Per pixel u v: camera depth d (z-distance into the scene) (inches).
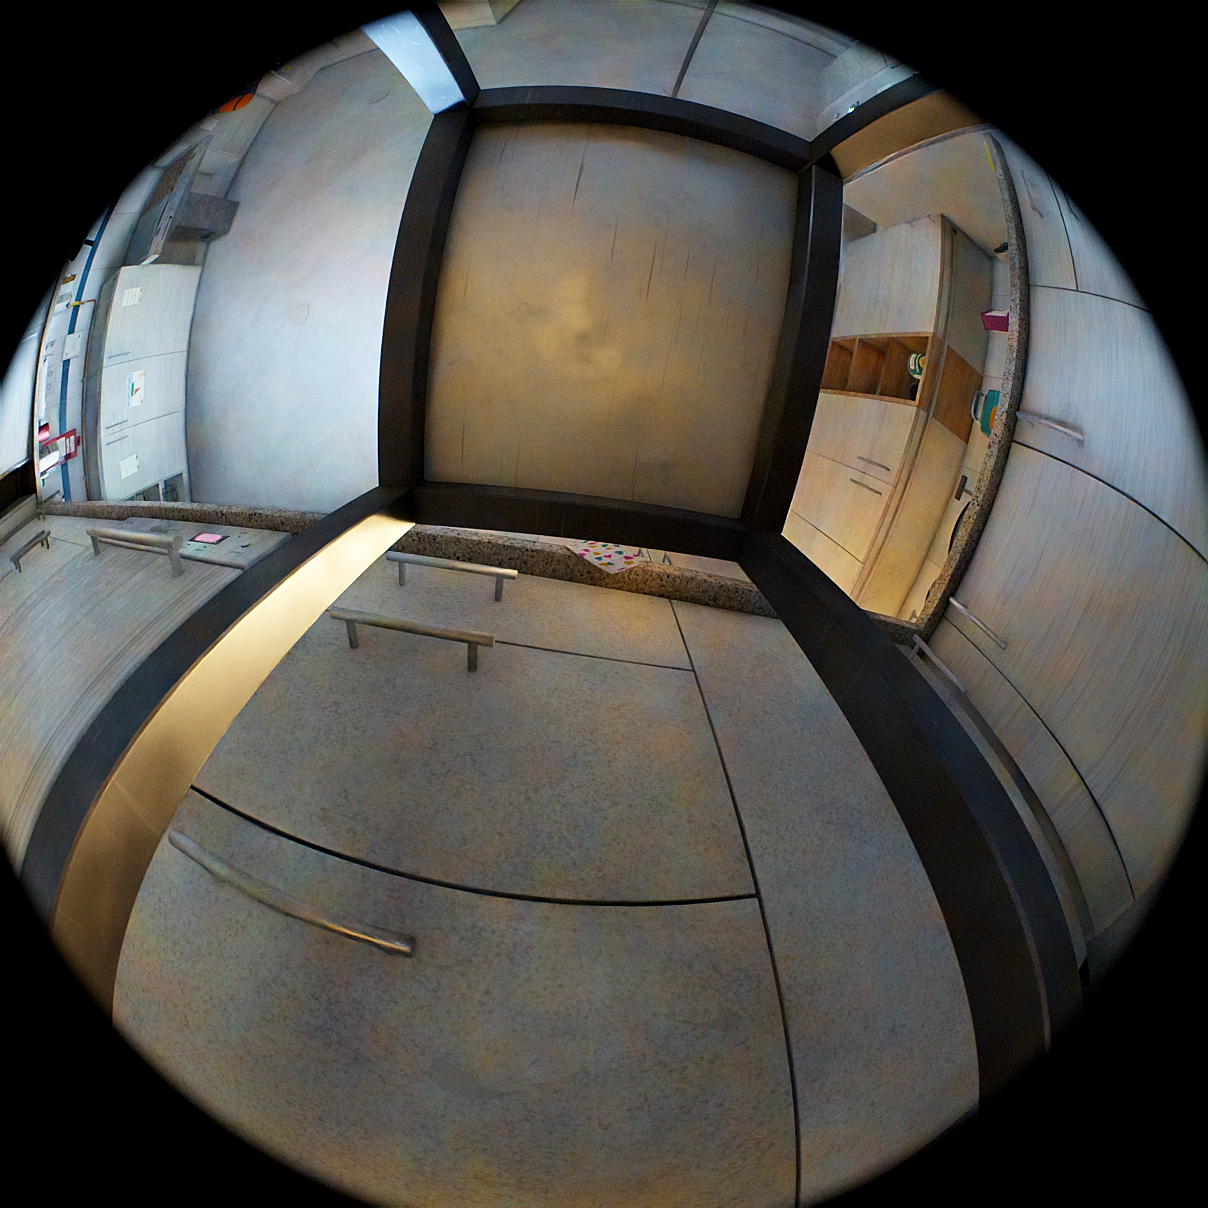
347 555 9.01
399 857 7.86
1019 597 16.20
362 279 51.04
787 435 11.77
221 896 4.77
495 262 9.65
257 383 59.11
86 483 28.77
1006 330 13.31
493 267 9.75
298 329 54.38
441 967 5.79
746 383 12.09
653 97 4.48
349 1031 3.62
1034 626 14.67
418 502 12.95
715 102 26.28
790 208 7.85
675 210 8.51
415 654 14.46
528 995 5.68
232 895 4.98
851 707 7.35
